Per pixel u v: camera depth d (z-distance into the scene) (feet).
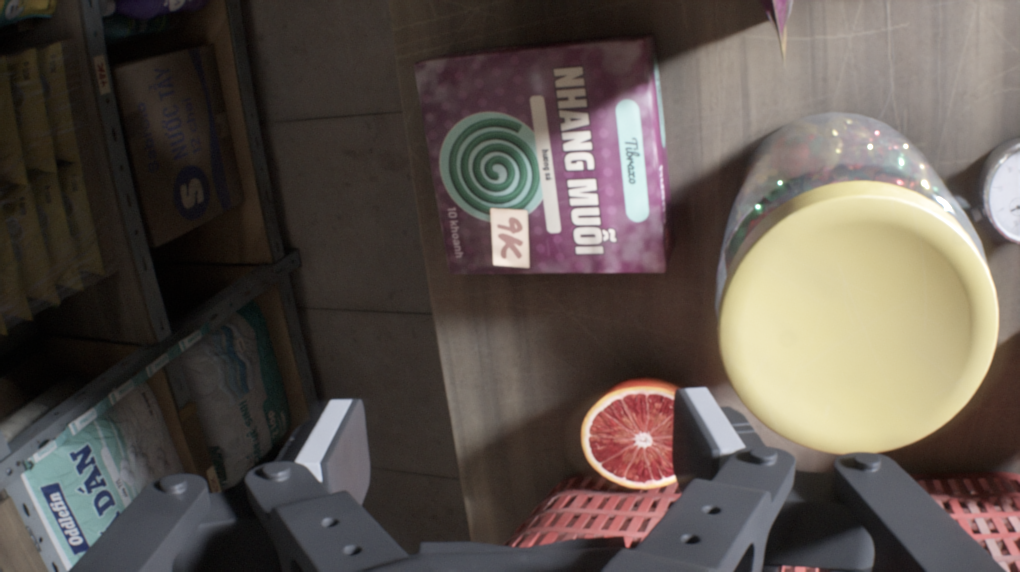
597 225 1.394
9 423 4.260
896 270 0.906
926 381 0.948
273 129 5.467
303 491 0.426
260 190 5.348
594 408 1.541
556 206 1.403
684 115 1.400
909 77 1.239
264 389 5.714
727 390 1.596
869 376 0.972
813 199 0.925
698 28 1.327
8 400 4.529
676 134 1.419
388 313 5.795
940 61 1.208
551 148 1.361
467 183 1.437
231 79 5.027
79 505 3.980
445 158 1.429
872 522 0.373
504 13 1.423
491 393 1.780
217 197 5.082
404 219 5.433
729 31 1.312
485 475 1.886
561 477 1.818
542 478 1.836
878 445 1.004
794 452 1.605
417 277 5.591
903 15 1.199
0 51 3.920
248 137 5.192
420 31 1.487
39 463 3.814
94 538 4.064
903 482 0.398
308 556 0.330
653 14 1.342
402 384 6.025
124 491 4.244
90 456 4.030
